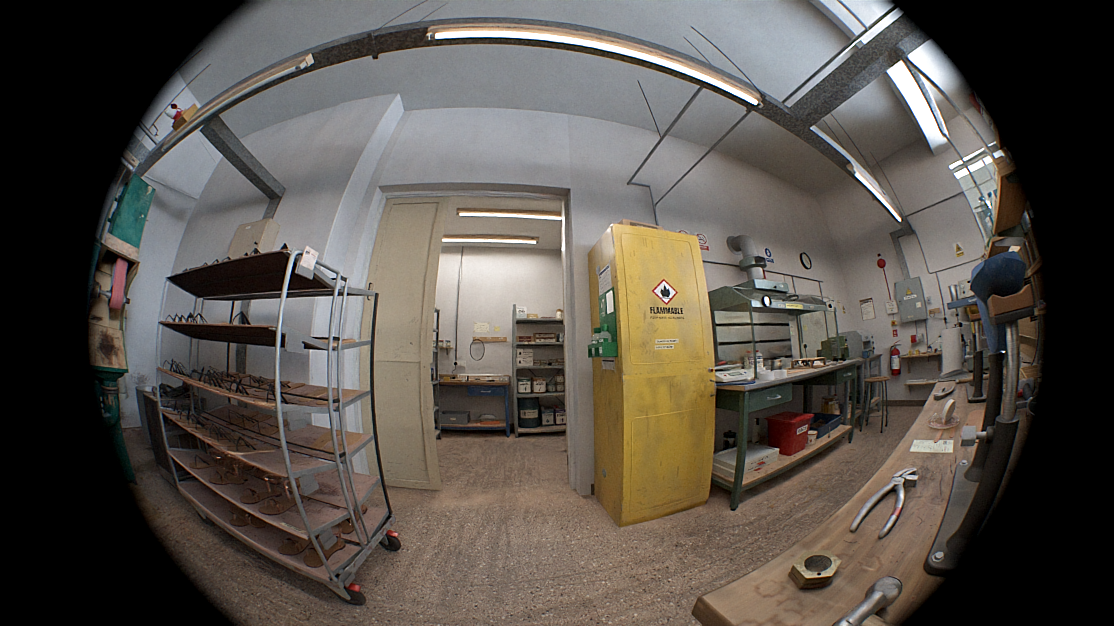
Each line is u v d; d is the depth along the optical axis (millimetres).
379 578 577
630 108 2181
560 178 2102
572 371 1951
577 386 1826
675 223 2262
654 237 1557
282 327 528
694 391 1431
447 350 3681
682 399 1407
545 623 492
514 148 2076
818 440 1541
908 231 1627
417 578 657
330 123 1475
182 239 901
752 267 2113
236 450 407
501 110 2146
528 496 1659
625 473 1266
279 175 1327
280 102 1103
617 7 970
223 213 1122
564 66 1654
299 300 1261
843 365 1569
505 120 2127
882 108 964
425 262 1918
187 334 522
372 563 664
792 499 1089
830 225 3039
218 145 495
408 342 1792
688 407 1406
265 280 657
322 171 1411
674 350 1448
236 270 543
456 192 2013
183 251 910
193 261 970
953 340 413
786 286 2007
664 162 2412
